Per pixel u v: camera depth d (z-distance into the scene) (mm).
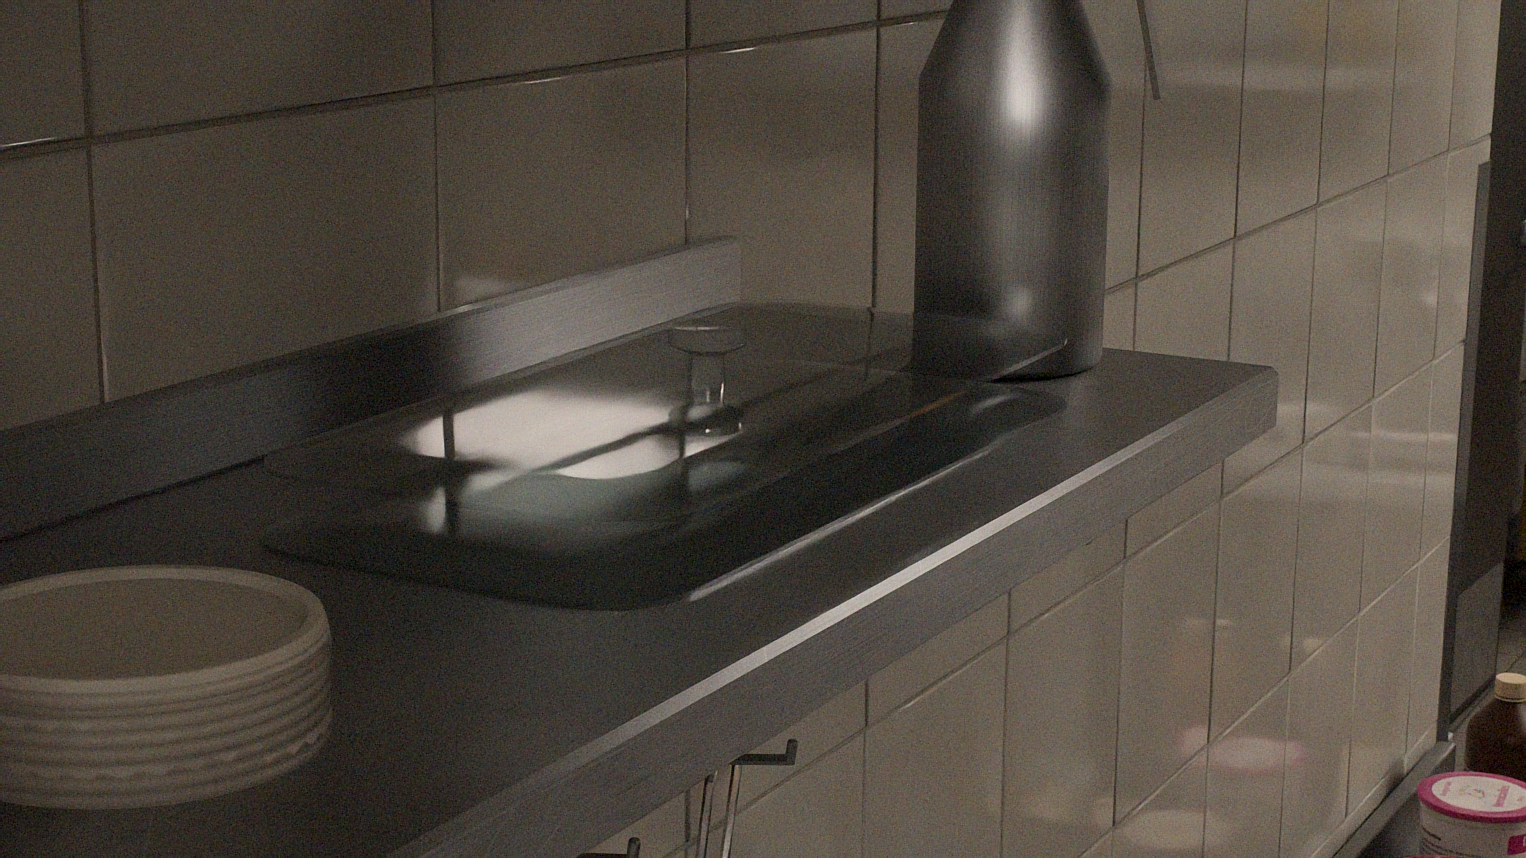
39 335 904
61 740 649
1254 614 2156
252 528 905
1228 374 1162
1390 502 2486
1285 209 2095
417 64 1073
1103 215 1153
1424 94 2412
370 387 1052
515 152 1142
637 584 843
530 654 773
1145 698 1948
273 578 731
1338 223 2226
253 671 663
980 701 1674
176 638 686
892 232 1477
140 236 942
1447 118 2493
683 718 738
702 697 746
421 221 1088
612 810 710
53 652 674
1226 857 2172
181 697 651
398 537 895
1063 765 1816
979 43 1123
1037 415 1081
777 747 1432
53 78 895
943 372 1161
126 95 927
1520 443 6849
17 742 651
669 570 859
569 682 749
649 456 1008
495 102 1124
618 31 1202
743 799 1405
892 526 913
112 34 917
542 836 680
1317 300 2201
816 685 809
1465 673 5791
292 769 679
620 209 1223
